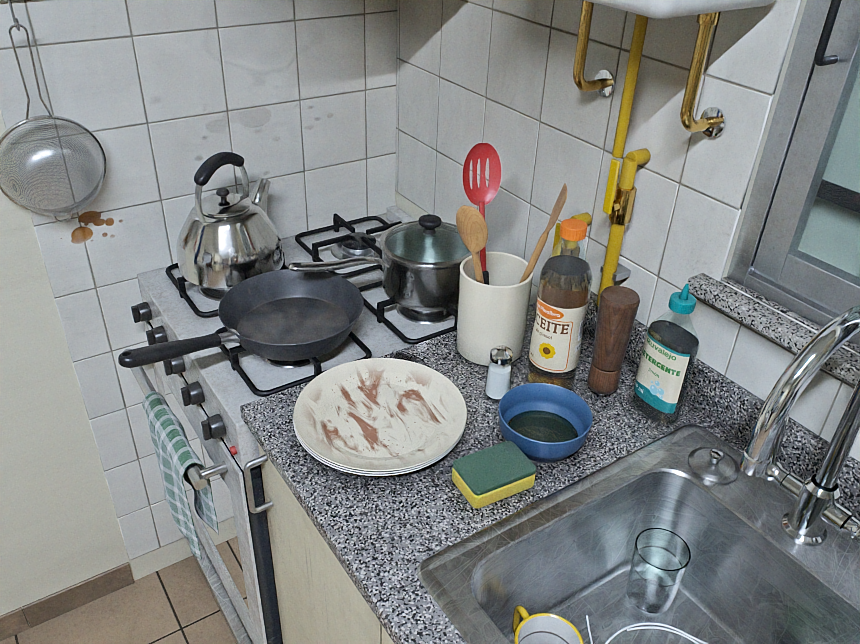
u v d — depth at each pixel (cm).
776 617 94.6
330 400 109.8
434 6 143.7
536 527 93.0
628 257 119.6
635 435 108.3
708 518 100.2
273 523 122.9
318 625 116.9
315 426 104.0
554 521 94.2
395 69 161.2
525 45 125.6
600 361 110.3
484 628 81.0
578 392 116.2
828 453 87.0
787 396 68.3
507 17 127.3
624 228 114.2
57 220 135.7
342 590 100.2
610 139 115.6
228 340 117.4
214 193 151.7
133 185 141.8
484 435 107.2
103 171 132.4
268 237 139.8
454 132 150.0
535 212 135.8
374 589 85.0
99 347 153.9
